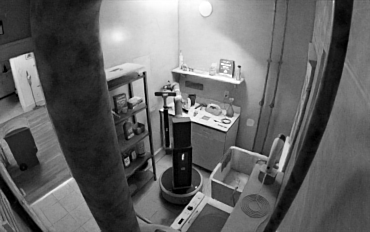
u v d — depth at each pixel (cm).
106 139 23.8
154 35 253.9
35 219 144.2
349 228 10.4
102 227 30.2
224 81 261.4
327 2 62.2
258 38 235.2
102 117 22.5
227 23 249.7
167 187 246.6
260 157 209.0
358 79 18.6
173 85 269.3
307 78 110.8
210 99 310.9
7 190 167.3
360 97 17.0
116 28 201.3
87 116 20.8
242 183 214.9
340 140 21.3
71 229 204.6
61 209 230.2
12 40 167.8
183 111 294.5
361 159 12.9
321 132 17.4
